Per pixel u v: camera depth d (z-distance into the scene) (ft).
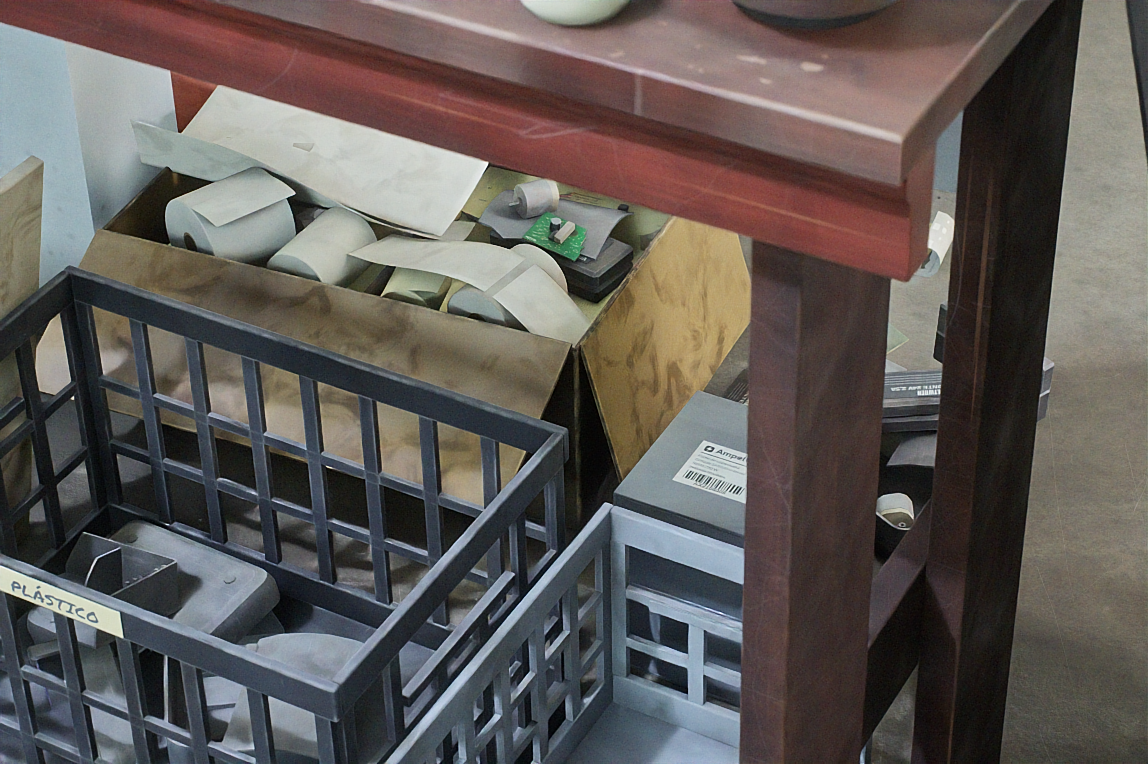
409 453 6.637
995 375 5.235
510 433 6.089
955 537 5.436
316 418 6.410
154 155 7.419
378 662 5.483
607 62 3.807
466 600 6.874
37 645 6.405
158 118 7.659
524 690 6.007
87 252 7.138
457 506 6.330
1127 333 7.765
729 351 7.729
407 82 4.111
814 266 4.094
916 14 3.898
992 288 5.041
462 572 5.726
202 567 6.667
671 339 7.194
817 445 4.359
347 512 7.170
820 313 4.183
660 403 7.137
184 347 6.927
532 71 3.883
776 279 4.089
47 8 4.426
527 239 7.200
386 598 6.657
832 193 3.815
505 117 4.049
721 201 3.927
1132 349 7.702
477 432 6.143
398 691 5.617
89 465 6.900
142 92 7.544
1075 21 5.020
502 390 6.676
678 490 6.337
